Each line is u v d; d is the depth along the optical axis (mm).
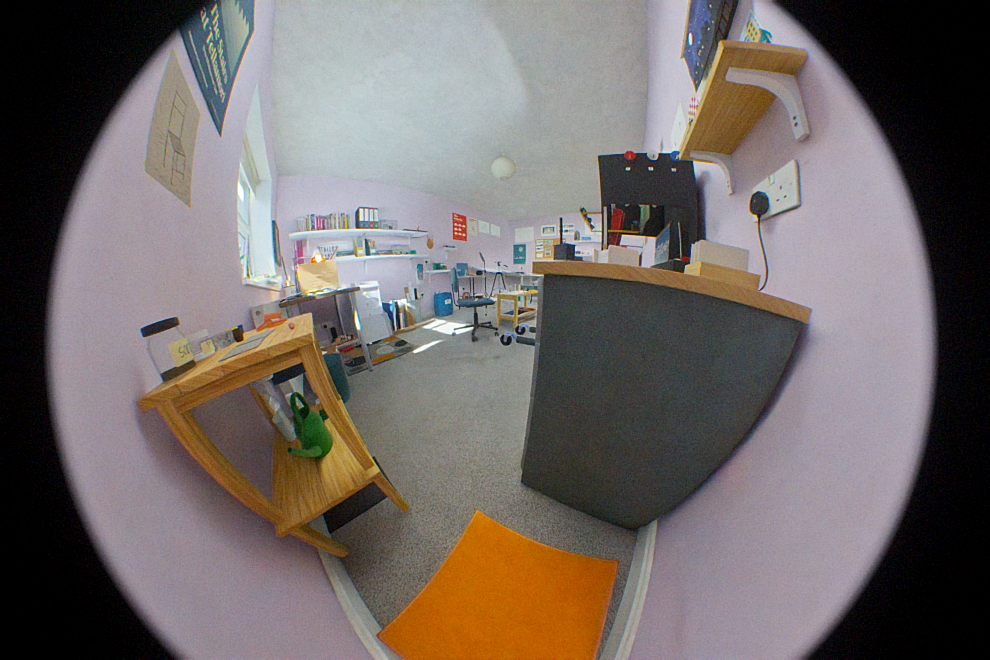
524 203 3274
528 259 4714
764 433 93
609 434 316
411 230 2347
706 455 181
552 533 382
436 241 3055
